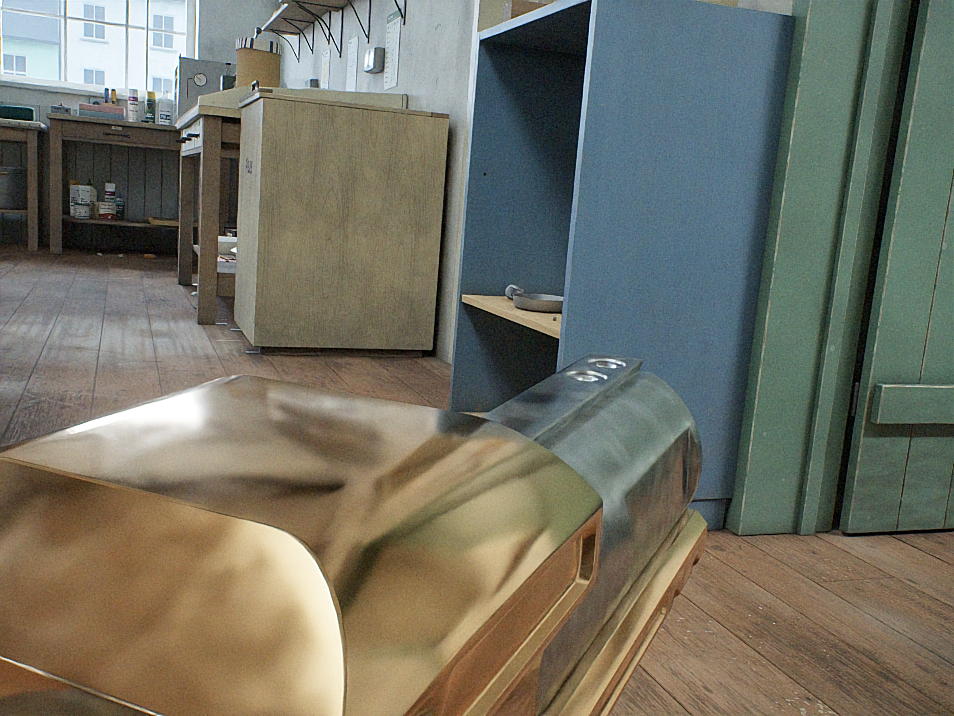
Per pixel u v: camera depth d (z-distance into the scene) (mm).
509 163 2001
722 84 1549
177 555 301
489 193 1998
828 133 1599
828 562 1598
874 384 1685
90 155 6559
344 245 3092
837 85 1588
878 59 1592
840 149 1613
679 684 1140
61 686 277
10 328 3202
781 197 1596
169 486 329
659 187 1544
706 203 1579
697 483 833
